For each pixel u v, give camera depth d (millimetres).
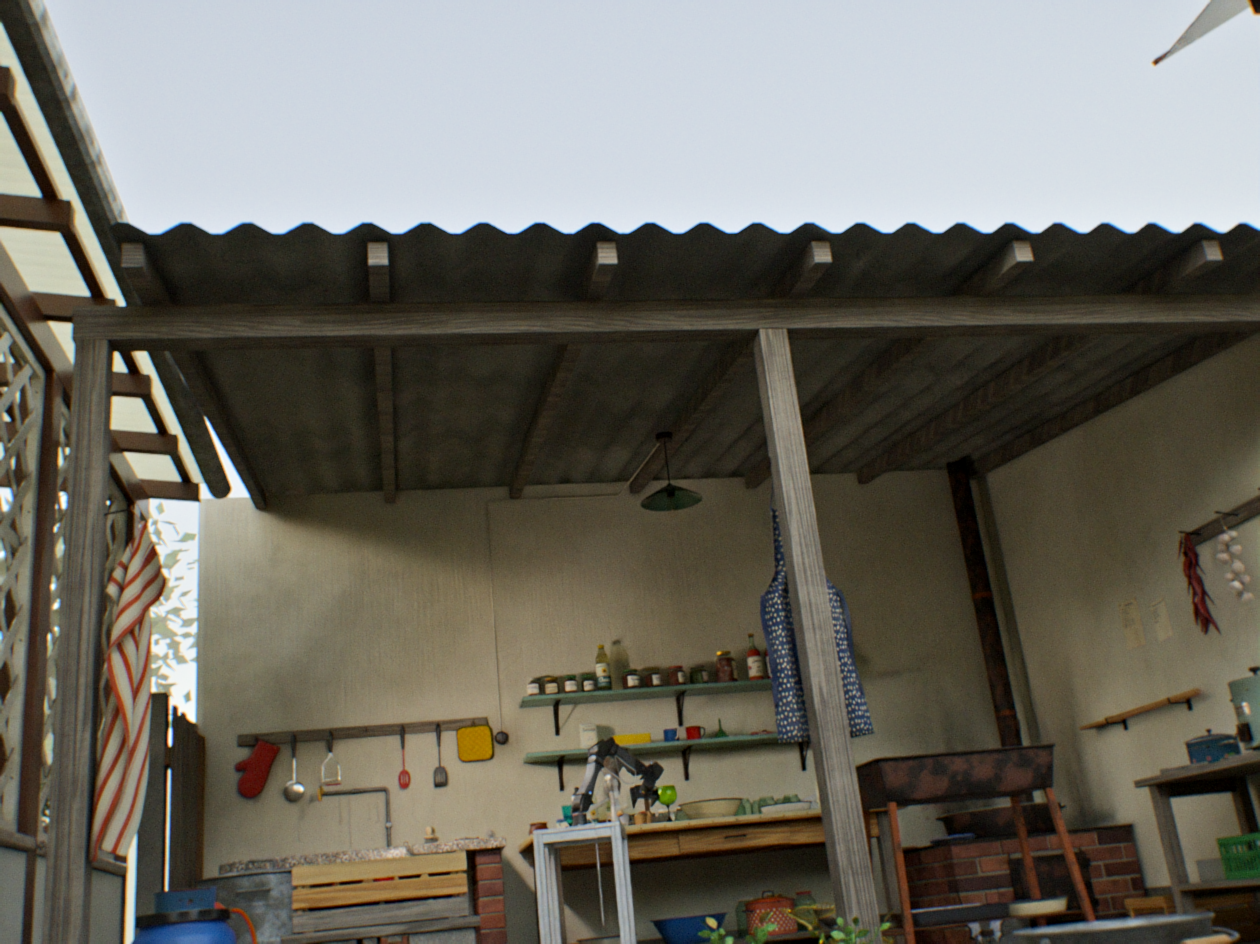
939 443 7375
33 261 4338
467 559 7205
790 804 6261
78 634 3642
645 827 6055
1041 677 7215
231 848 6468
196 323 4035
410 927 3595
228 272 4045
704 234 4129
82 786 3502
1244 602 5283
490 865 6154
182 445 5917
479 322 4199
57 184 3882
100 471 3818
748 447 7007
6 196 3866
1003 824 6381
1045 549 7116
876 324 4447
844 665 4136
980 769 4124
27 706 4143
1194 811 5863
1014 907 4072
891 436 7136
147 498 6174
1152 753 6174
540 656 7077
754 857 6880
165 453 5658
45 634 4299
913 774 4081
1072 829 6284
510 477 7380
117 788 3507
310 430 6061
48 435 4469
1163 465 5998
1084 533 6708
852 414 6435
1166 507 5987
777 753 7102
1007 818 6380
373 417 5899
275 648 6856
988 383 6036
